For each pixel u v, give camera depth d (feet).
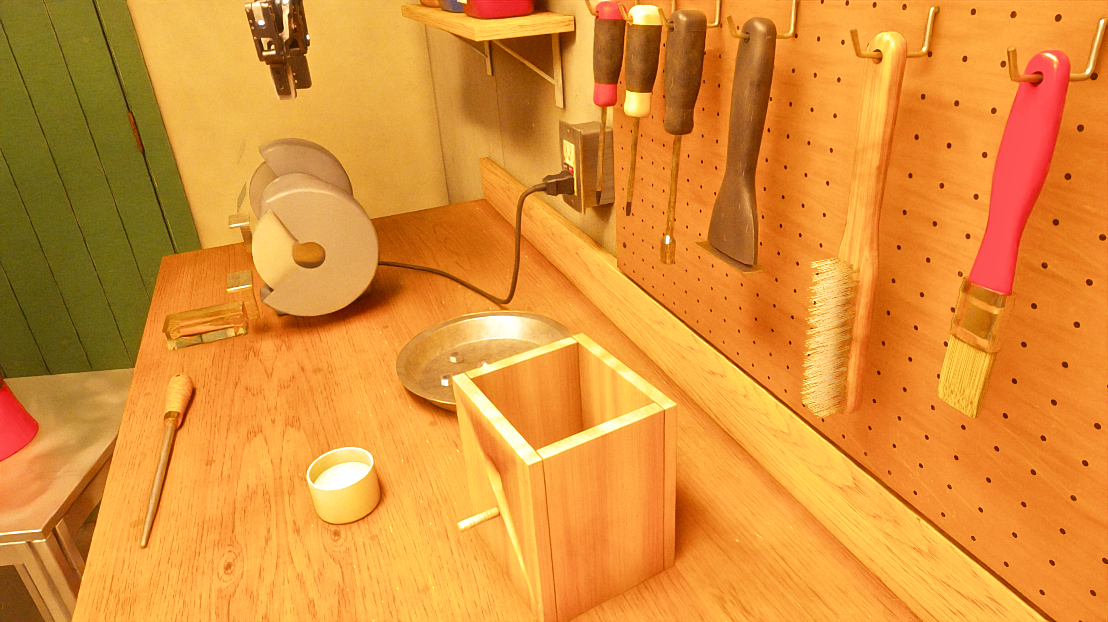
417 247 4.430
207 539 2.301
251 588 2.111
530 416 2.168
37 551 2.983
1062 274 1.302
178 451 2.726
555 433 2.244
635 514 1.918
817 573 2.035
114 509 2.456
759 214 2.116
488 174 4.936
